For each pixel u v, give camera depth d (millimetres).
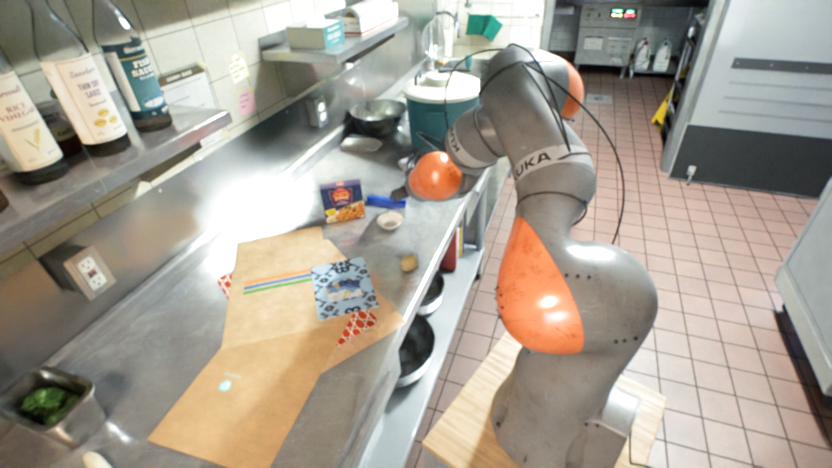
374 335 1006
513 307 610
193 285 1177
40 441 822
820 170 2848
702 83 2824
